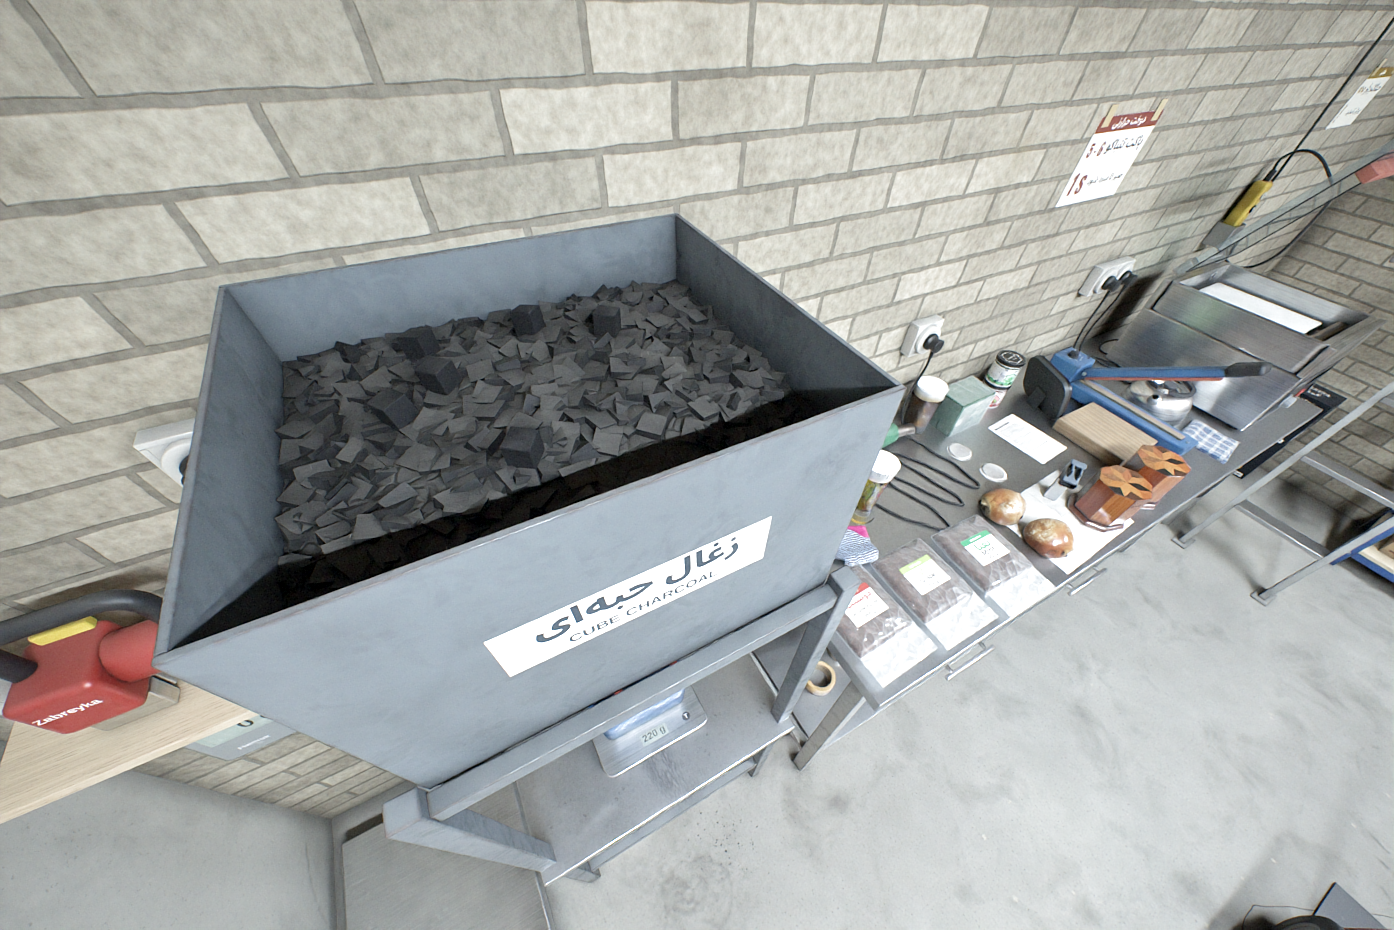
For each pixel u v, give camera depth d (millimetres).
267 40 418
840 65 671
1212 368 1221
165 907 871
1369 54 1377
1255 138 1381
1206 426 1437
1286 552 2226
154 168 435
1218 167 1390
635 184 644
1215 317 1391
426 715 385
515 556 309
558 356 508
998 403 1465
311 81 445
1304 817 1526
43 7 358
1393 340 2089
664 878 1361
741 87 628
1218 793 1560
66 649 594
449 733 424
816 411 513
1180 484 1290
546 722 513
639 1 521
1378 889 1412
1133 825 1492
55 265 445
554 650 415
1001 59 791
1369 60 1400
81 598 551
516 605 345
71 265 449
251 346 475
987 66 787
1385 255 2031
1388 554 2080
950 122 826
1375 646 1930
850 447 431
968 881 1385
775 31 603
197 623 264
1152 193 1308
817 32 628
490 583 314
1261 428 1464
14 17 355
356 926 1211
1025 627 1920
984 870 1403
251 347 474
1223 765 1616
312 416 462
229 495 340
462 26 469
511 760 495
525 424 436
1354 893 1404
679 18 547
